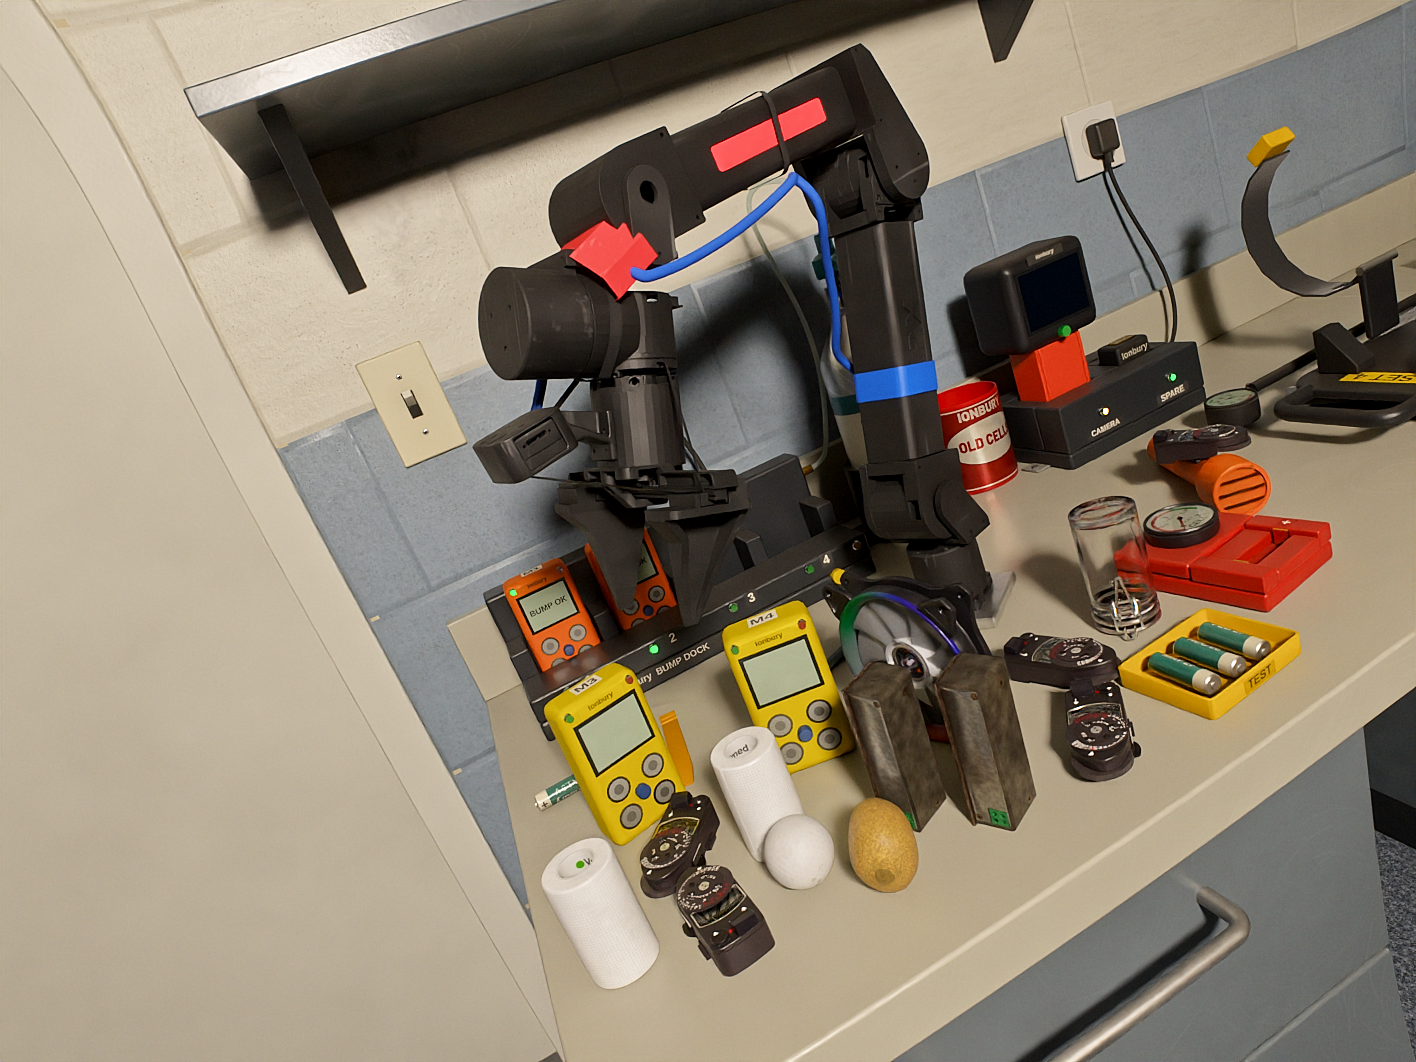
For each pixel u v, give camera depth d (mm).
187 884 1075
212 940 1097
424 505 947
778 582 889
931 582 756
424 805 994
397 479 933
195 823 1066
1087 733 534
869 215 670
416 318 911
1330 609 593
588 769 614
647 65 944
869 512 741
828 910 509
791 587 895
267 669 1065
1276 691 540
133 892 1054
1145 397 1009
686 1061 447
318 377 889
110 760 1019
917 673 613
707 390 1033
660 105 956
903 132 664
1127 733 523
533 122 916
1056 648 632
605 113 938
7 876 1004
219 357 844
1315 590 620
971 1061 493
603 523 602
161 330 822
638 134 954
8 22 747
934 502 710
